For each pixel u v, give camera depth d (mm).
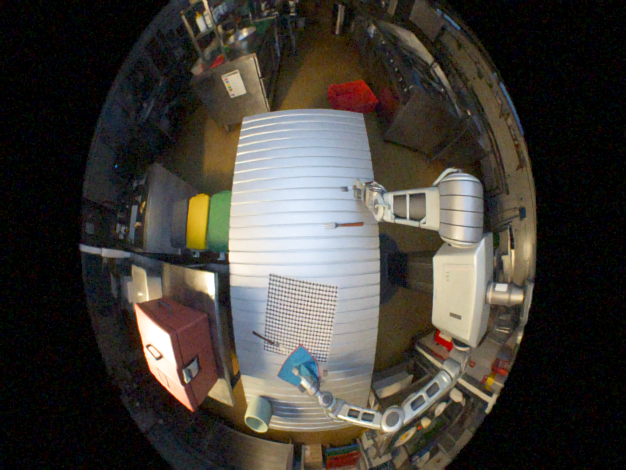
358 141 739
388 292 1194
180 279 571
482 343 454
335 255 670
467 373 365
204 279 574
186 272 575
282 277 659
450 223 146
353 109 1644
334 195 696
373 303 647
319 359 620
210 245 884
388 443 438
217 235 885
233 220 684
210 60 758
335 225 660
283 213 699
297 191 697
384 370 1177
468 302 239
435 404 460
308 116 741
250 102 1230
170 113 1474
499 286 118
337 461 844
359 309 655
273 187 699
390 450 406
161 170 770
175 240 882
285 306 646
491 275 186
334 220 684
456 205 132
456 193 130
